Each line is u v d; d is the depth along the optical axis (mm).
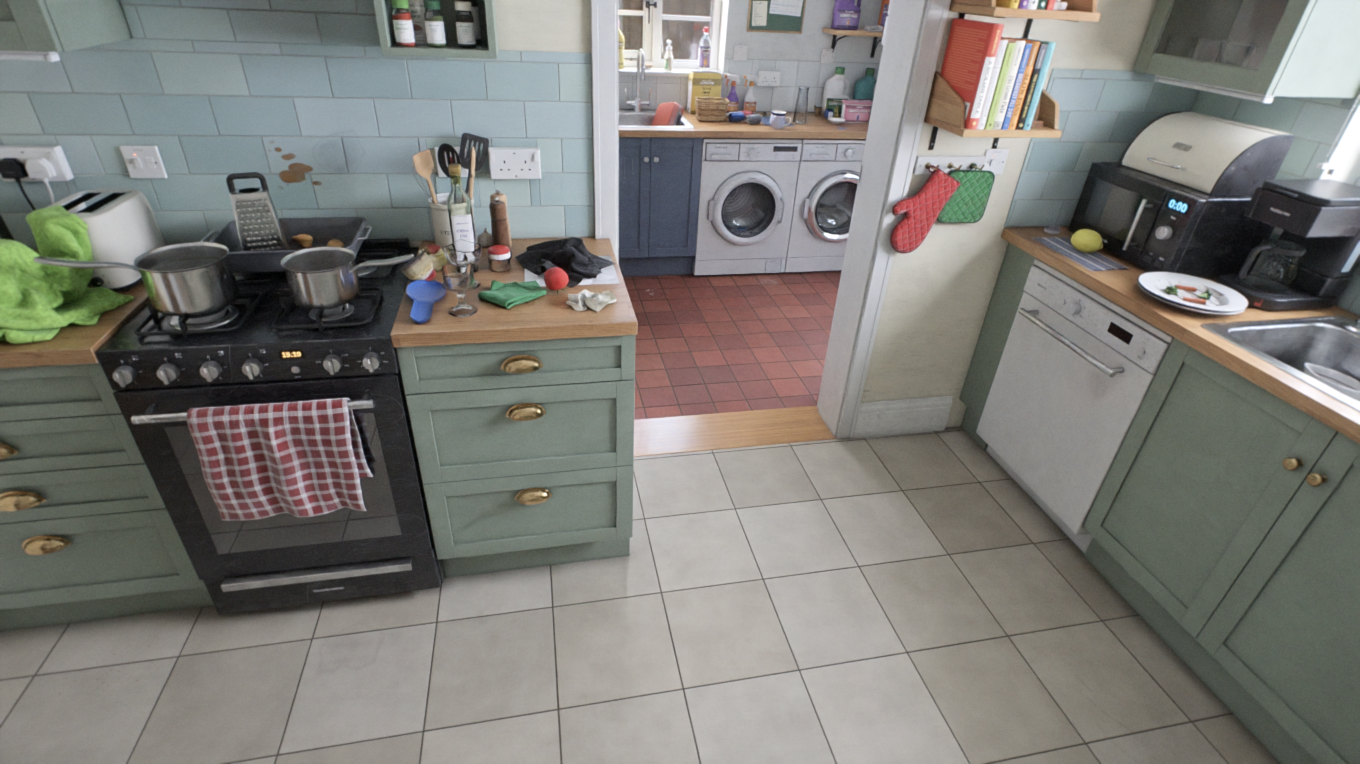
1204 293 1949
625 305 1752
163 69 1711
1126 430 2038
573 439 1856
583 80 1928
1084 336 2169
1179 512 1894
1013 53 1923
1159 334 1907
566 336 1656
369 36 1766
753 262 4287
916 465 2718
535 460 1856
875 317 2556
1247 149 1945
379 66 1806
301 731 1670
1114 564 2203
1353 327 1845
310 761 1610
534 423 1802
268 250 1763
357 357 1574
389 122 1881
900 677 1886
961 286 2585
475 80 1871
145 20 1653
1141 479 2008
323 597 1935
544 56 1875
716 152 3866
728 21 4065
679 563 2206
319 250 1649
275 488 1630
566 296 1780
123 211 1659
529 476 1881
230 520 1652
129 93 1723
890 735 1739
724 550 2266
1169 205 2049
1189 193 2019
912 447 2822
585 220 2141
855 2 4158
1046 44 1937
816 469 2663
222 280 1536
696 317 3773
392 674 1815
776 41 4181
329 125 1854
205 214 1905
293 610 1973
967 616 2081
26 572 1717
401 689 1779
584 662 1876
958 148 2284
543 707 1756
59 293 1499
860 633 2006
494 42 1662
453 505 1888
